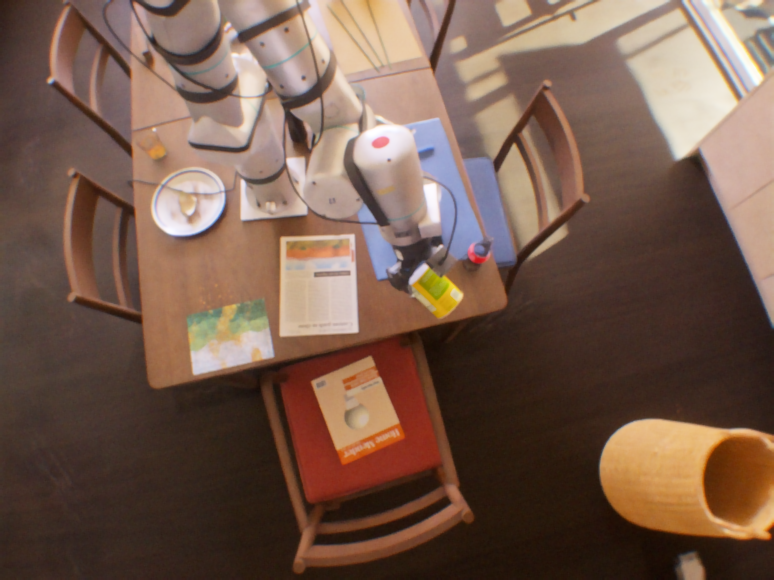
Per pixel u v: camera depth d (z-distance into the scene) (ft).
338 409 4.470
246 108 2.807
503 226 5.050
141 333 6.269
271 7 1.859
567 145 3.959
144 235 4.022
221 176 4.184
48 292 6.452
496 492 5.658
